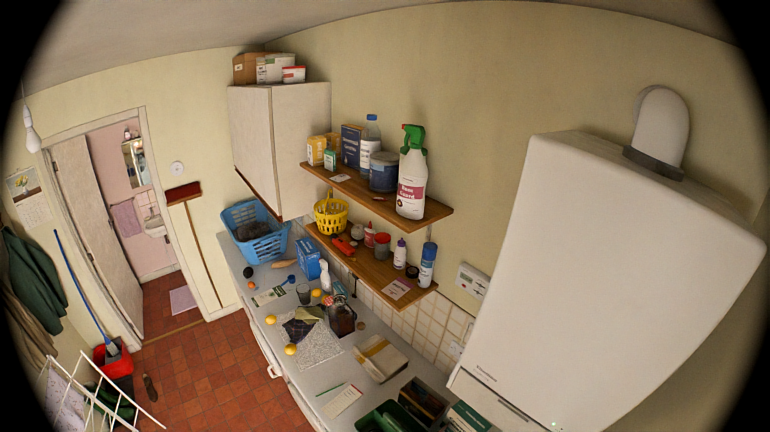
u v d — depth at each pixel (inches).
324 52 47.02
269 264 72.72
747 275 6.00
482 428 30.98
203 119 66.32
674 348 9.69
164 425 52.28
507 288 19.05
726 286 7.05
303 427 64.00
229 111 67.86
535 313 17.61
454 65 28.95
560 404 17.09
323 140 45.63
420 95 34.24
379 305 58.35
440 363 48.02
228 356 80.76
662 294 10.28
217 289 90.72
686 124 10.02
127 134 74.70
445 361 46.66
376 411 35.93
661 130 10.95
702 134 12.20
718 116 10.58
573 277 14.80
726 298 7.04
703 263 8.14
